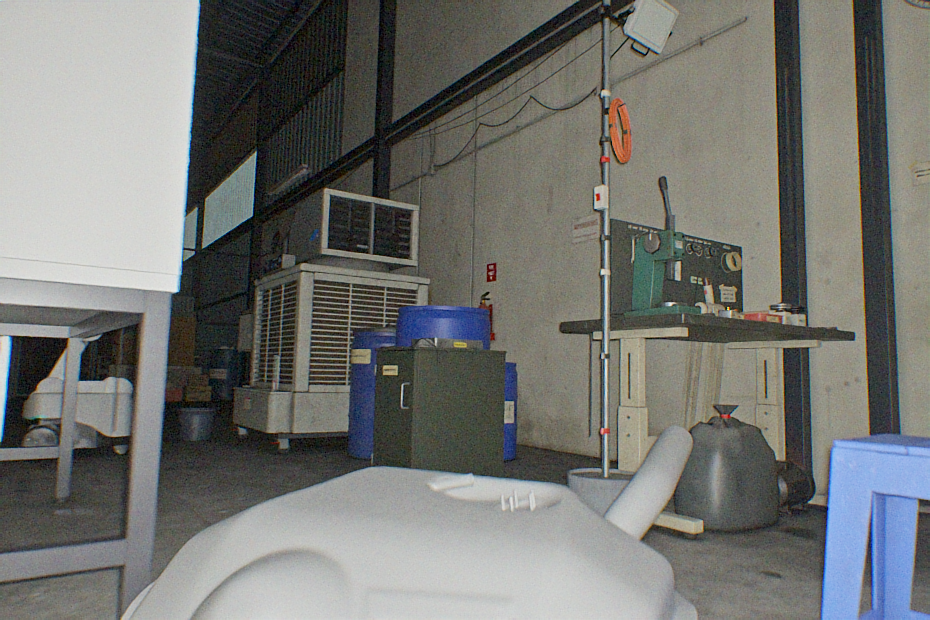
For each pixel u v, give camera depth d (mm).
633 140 4346
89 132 1225
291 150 10489
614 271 2773
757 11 3644
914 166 2920
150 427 1267
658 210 4123
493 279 5555
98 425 3855
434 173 6523
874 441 1062
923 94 2915
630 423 2481
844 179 3175
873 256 2967
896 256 2955
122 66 1267
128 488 1263
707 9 3928
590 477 2296
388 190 7373
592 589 757
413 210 5013
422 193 6730
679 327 2330
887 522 1225
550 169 5042
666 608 834
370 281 4605
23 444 3661
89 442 3807
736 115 3705
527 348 5107
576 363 4635
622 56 4491
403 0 7462
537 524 892
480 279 5725
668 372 3961
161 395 1283
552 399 4818
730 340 3069
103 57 1248
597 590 757
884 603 1226
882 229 2944
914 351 2866
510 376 4163
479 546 830
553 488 1060
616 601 749
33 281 1170
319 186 9124
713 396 3499
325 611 761
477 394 3093
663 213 4088
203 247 15534
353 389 4120
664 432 1334
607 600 747
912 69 2960
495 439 3134
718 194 3764
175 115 1319
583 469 2437
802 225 3302
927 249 2854
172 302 10935
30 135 1169
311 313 4341
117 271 1243
